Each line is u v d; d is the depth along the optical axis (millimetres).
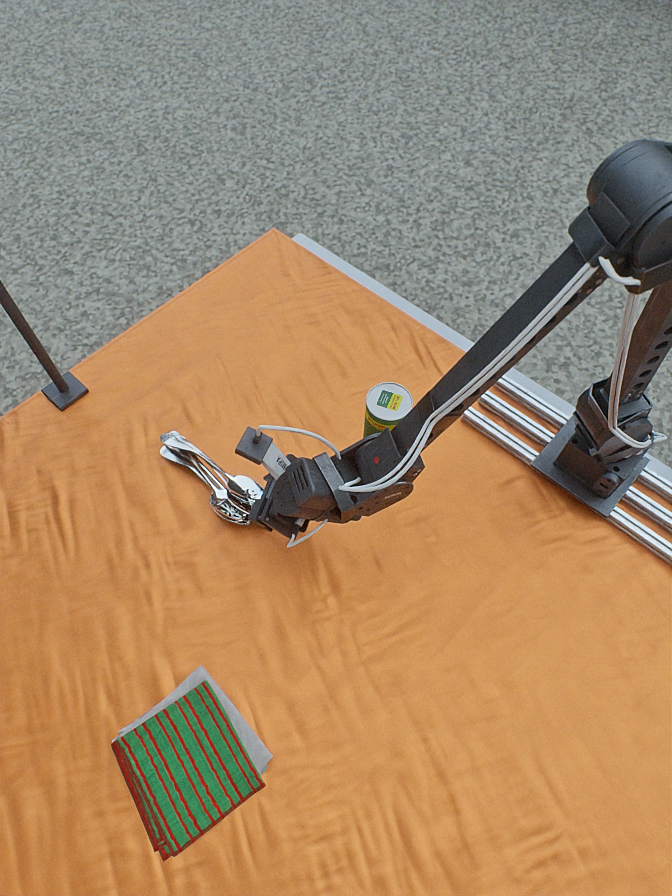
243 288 1196
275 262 1233
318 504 720
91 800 745
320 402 1052
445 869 707
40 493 965
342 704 800
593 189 493
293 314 1159
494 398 1029
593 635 844
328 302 1175
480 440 1010
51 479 978
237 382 1076
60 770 763
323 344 1120
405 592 877
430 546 914
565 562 899
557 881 700
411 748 772
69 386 1059
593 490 928
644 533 901
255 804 742
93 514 945
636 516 936
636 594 873
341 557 906
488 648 836
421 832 726
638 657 828
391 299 1181
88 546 918
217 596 876
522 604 867
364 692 807
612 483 872
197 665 827
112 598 876
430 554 907
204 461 993
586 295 539
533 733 780
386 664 826
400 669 822
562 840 721
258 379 1079
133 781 749
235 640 844
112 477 979
